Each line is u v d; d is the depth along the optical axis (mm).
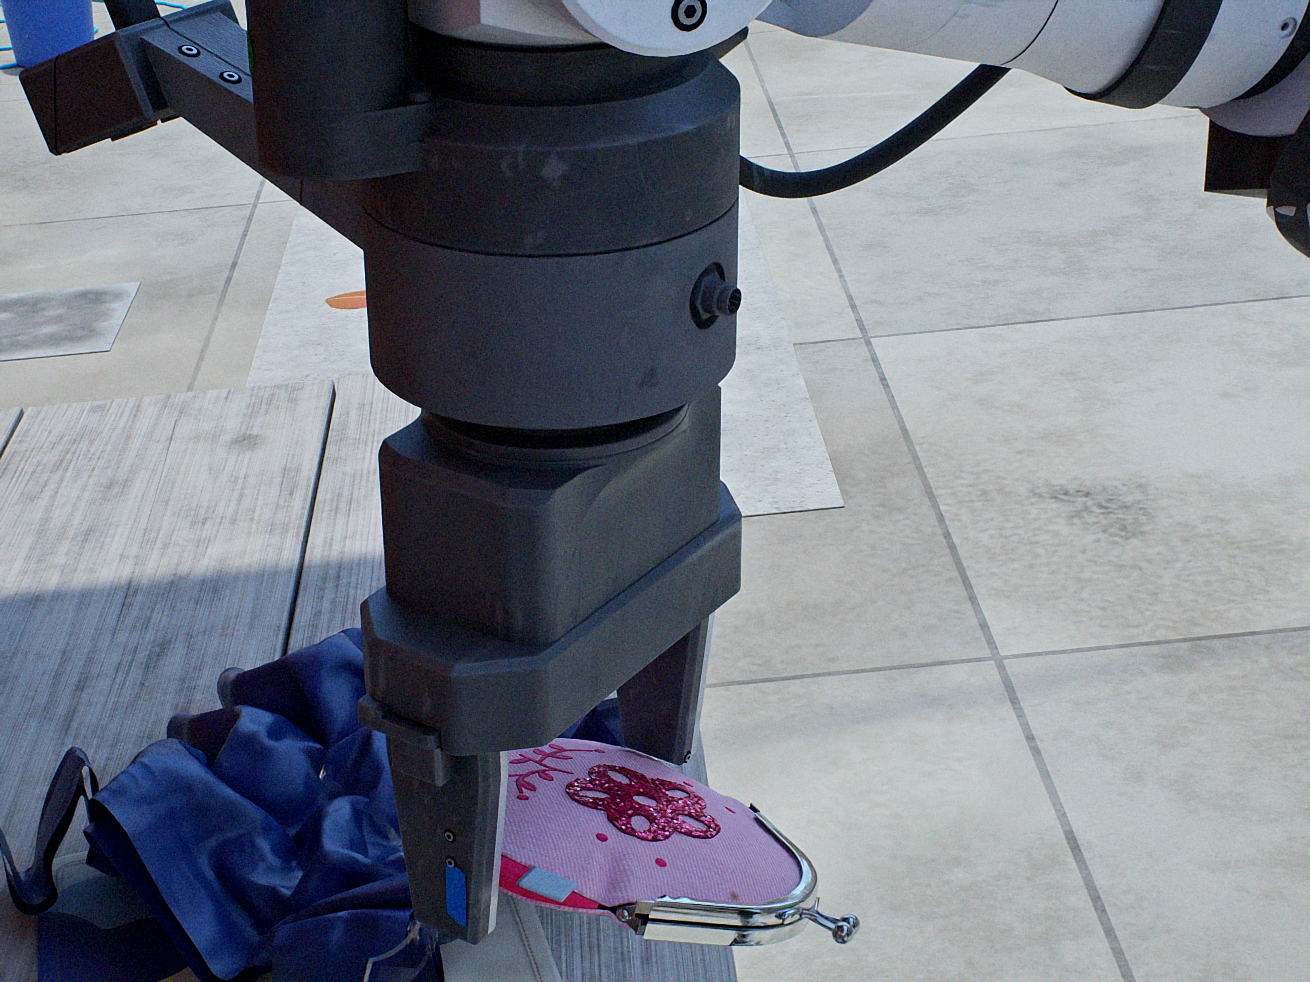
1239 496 3337
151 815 992
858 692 2903
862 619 3082
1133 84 579
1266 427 3554
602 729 1058
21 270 4813
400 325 520
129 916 1044
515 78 491
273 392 1646
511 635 538
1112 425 3610
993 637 3007
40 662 1288
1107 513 3317
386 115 487
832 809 2659
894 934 2427
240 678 1119
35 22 6472
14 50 6564
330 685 1087
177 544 1419
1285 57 596
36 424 1626
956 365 3896
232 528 1434
